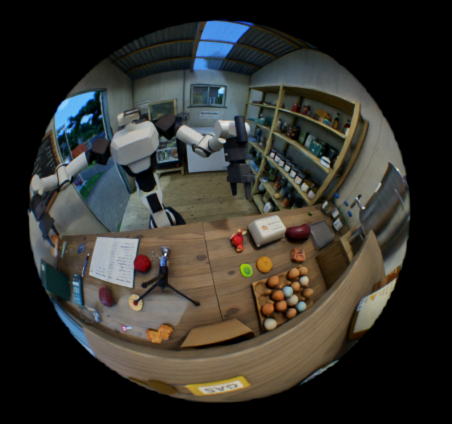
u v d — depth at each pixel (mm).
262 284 370
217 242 482
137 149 458
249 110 1810
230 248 469
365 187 391
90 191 1825
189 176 2255
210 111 1865
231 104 1796
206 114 1903
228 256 446
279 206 1219
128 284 308
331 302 55
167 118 478
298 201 1149
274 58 502
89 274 263
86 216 660
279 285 349
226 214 1723
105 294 215
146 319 245
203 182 2157
